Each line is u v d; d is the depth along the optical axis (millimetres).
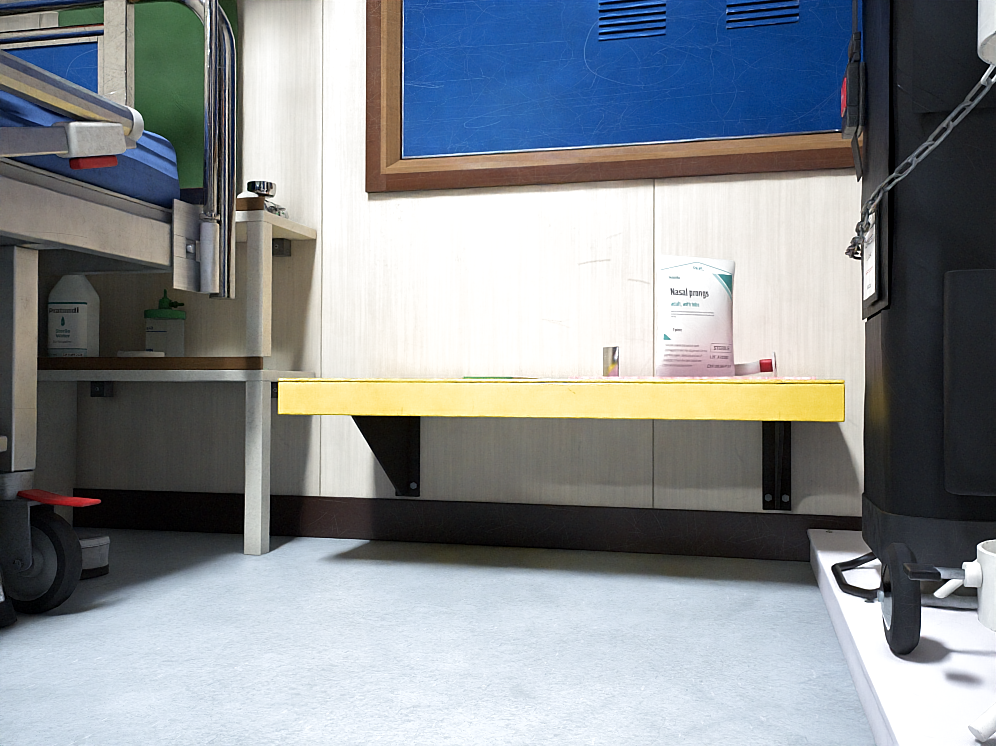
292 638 1049
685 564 1501
